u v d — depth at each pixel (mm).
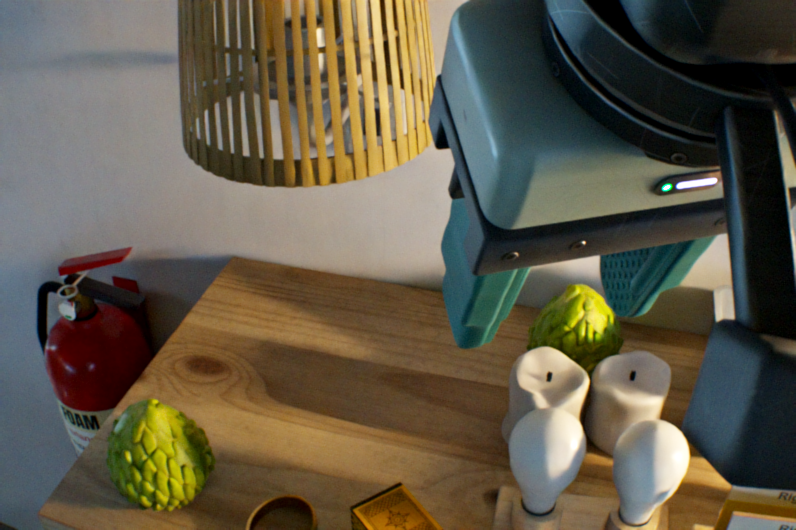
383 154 605
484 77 176
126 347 1024
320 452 751
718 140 147
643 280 265
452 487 712
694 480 700
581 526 654
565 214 186
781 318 134
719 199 200
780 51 133
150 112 945
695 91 143
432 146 857
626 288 284
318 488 715
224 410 798
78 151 1014
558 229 193
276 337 889
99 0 881
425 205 898
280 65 552
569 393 698
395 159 615
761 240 137
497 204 181
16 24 935
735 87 141
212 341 885
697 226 209
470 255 205
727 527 542
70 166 1032
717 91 141
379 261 958
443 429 771
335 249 968
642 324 891
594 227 196
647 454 570
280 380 833
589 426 746
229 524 682
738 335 132
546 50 176
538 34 181
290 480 724
